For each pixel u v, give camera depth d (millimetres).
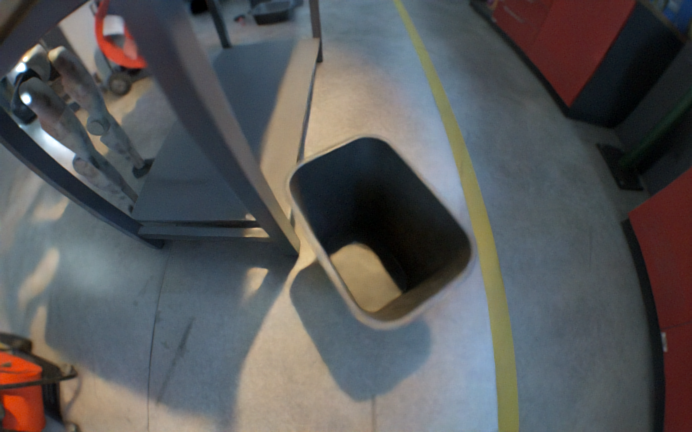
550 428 482
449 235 463
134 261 741
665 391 354
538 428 490
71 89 451
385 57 1376
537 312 679
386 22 1686
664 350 439
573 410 497
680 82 560
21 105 246
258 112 865
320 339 657
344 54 1388
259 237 650
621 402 461
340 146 506
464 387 584
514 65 1455
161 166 746
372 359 632
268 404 559
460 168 957
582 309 668
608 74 837
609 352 573
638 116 959
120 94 1278
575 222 843
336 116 1092
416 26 1669
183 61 189
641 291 670
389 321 357
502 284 731
